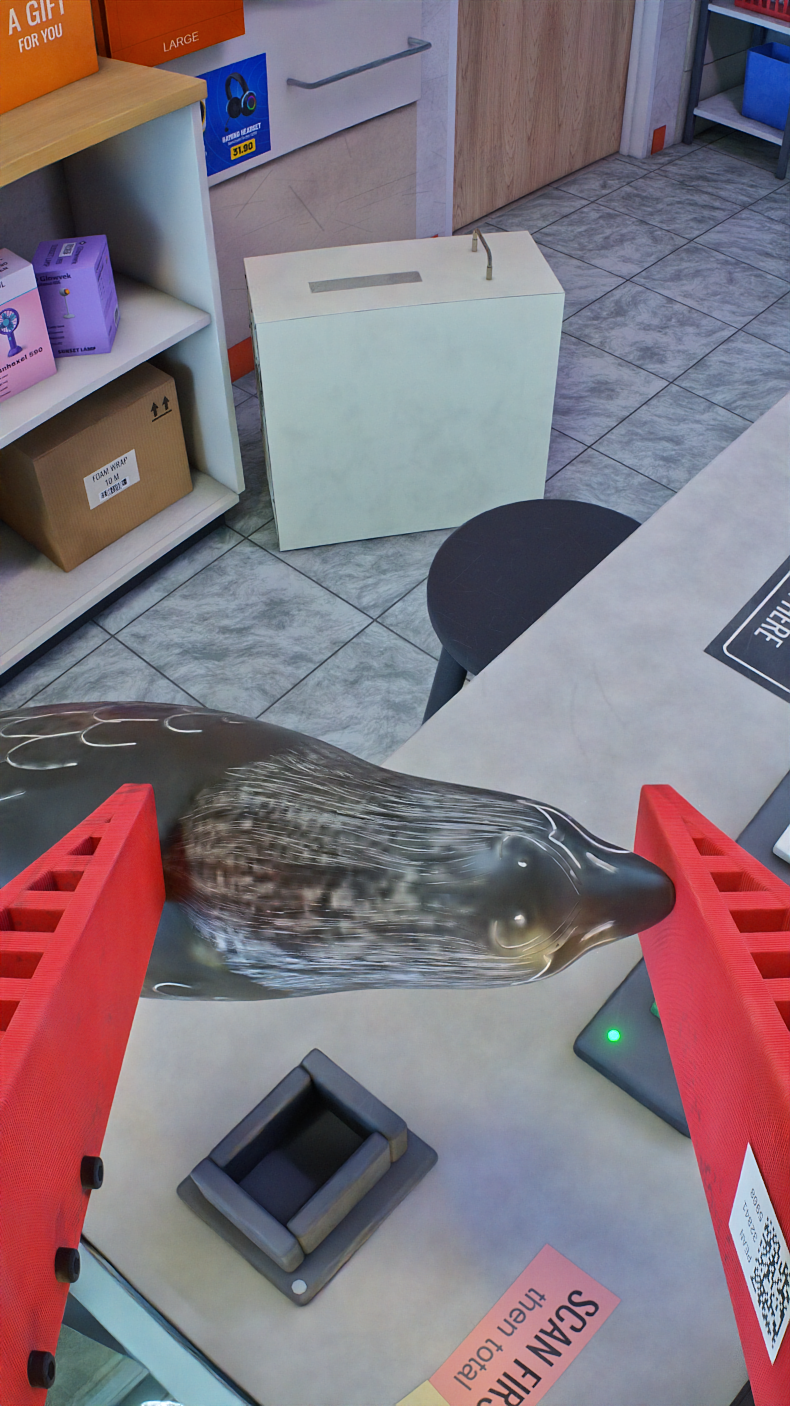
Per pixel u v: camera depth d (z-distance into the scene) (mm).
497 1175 521
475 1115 540
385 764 669
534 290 1765
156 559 1975
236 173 2059
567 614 744
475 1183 519
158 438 1914
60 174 1754
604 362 2503
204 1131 533
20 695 1890
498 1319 478
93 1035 114
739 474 838
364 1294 485
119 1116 536
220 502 2044
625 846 635
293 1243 452
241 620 1996
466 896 120
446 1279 490
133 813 137
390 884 123
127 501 1946
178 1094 544
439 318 1761
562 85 2842
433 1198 514
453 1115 540
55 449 1748
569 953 124
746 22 3215
